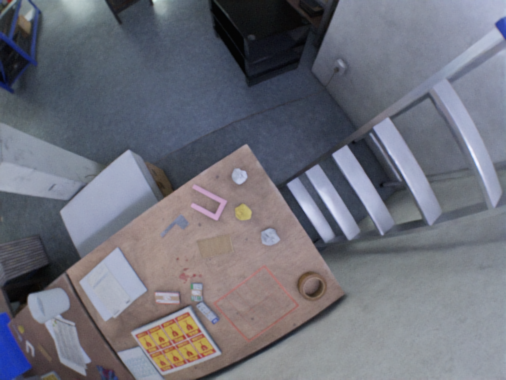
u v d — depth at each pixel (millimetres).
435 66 748
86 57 1739
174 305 794
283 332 789
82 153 1616
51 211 1549
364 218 1583
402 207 1245
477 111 656
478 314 293
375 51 1034
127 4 1620
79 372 716
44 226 1529
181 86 1696
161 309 790
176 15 1800
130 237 821
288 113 1682
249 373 679
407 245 840
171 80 1702
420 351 351
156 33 1768
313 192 1614
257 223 839
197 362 737
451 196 871
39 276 1467
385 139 649
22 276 1205
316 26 1614
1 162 524
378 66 1091
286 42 1306
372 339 511
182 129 1651
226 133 1653
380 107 1295
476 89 601
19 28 1389
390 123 656
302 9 1631
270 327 791
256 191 852
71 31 1800
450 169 1001
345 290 874
